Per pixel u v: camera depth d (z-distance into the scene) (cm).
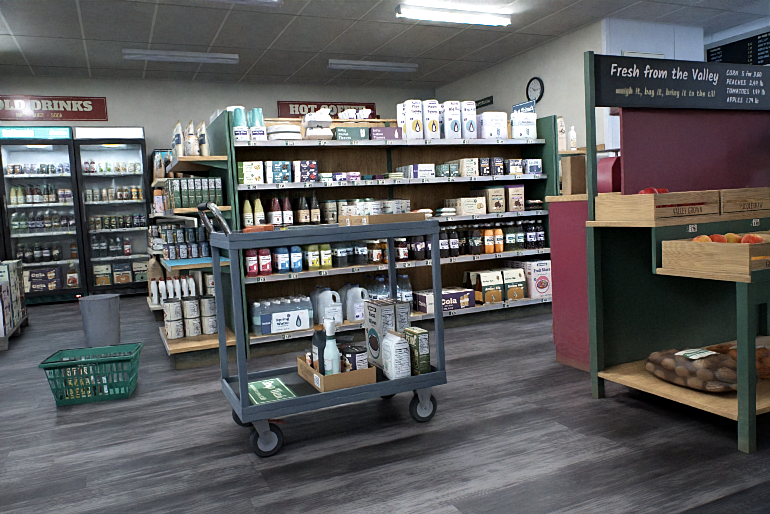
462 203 438.0
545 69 708.5
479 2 551.3
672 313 285.3
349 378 233.1
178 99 793.4
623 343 273.4
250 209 375.8
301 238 217.2
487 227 485.1
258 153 406.6
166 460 222.6
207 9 529.7
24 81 721.1
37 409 293.5
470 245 451.6
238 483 200.1
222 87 815.7
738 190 248.4
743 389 200.6
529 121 461.6
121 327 509.0
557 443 218.2
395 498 183.8
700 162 292.9
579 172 312.2
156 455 227.8
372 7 548.0
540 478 191.7
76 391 302.7
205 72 758.4
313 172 391.7
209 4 517.5
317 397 222.8
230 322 400.7
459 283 476.9
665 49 655.2
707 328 295.8
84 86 747.5
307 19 572.6
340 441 231.5
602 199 253.1
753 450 201.7
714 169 297.2
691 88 279.8
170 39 611.9
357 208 242.4
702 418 234.4
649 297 278.6
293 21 576.2
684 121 287.1
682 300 287.7
